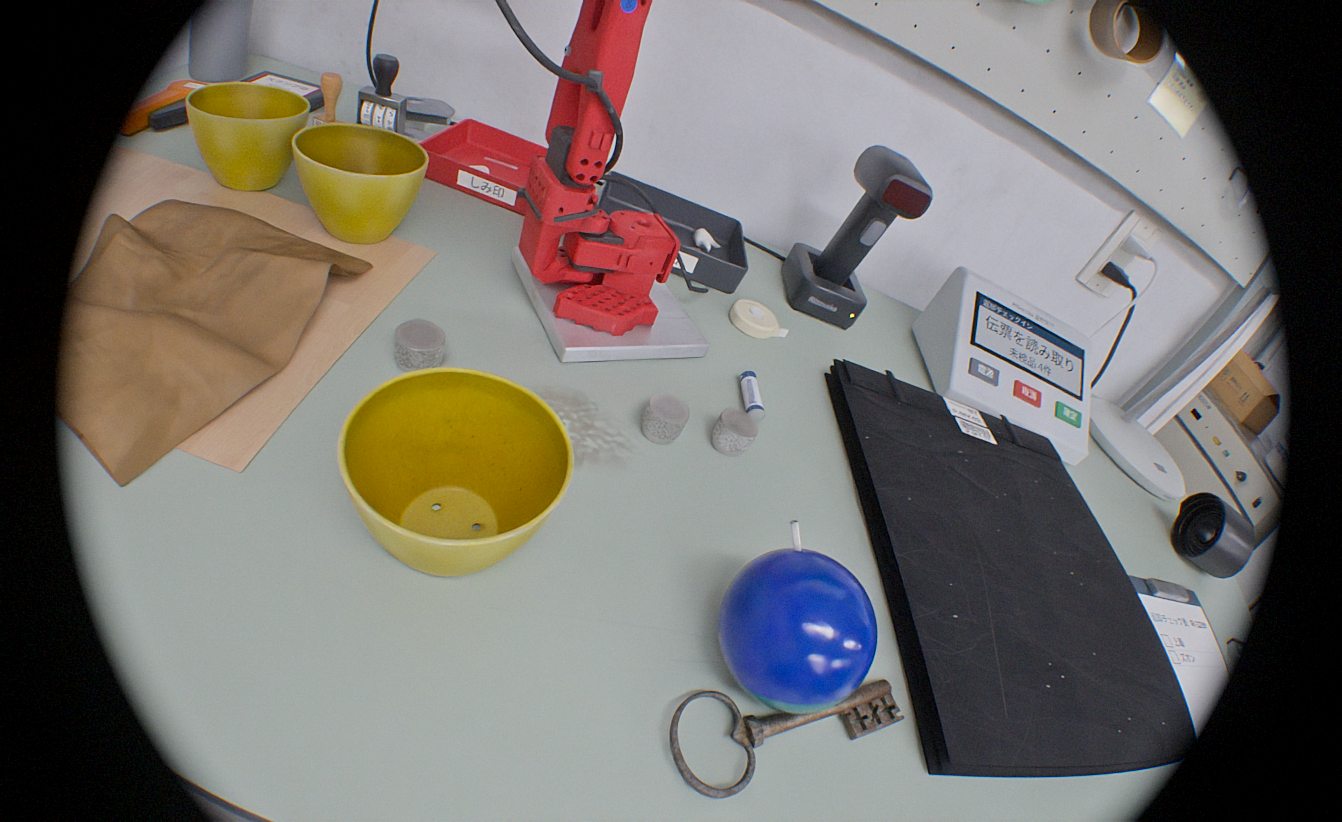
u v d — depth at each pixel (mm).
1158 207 635
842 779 259
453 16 605
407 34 619
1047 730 289
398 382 248
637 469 360
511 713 229
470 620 251
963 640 320
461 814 194
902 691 310
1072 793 294
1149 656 376
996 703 293
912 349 679
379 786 190
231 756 174
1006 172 668
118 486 221
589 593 285
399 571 254
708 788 226
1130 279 738
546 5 594
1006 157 655
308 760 186
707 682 273
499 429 286
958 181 683
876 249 757
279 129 380
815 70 618
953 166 672
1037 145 640
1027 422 592
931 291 790
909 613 336
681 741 247
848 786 257
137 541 210
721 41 607
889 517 382
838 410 496
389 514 260
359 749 196
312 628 221
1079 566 428
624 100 320
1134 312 771
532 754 220
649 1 288
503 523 286
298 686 203
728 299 586
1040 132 629
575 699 244
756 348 533
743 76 630
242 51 534
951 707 283
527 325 425
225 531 232
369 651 224
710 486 374
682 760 231
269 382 297
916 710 297
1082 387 628
